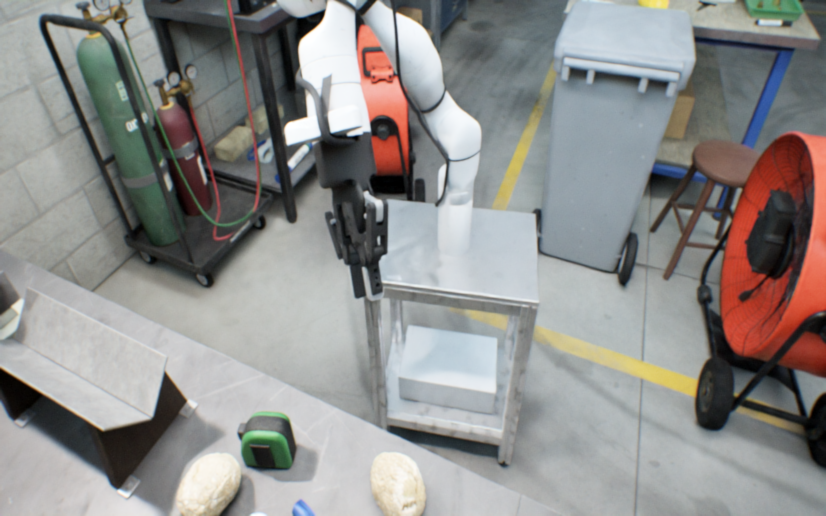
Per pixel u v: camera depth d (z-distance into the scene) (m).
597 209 2.018
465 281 1.210
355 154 0.549
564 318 2.002
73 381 0.691
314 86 0.546
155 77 2.319
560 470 1.558
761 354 1.497
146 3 2.176
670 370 1.805
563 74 1.716
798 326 1.338
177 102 2.432
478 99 3.457
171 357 0.831
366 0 0.860
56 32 1.870
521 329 1.213
